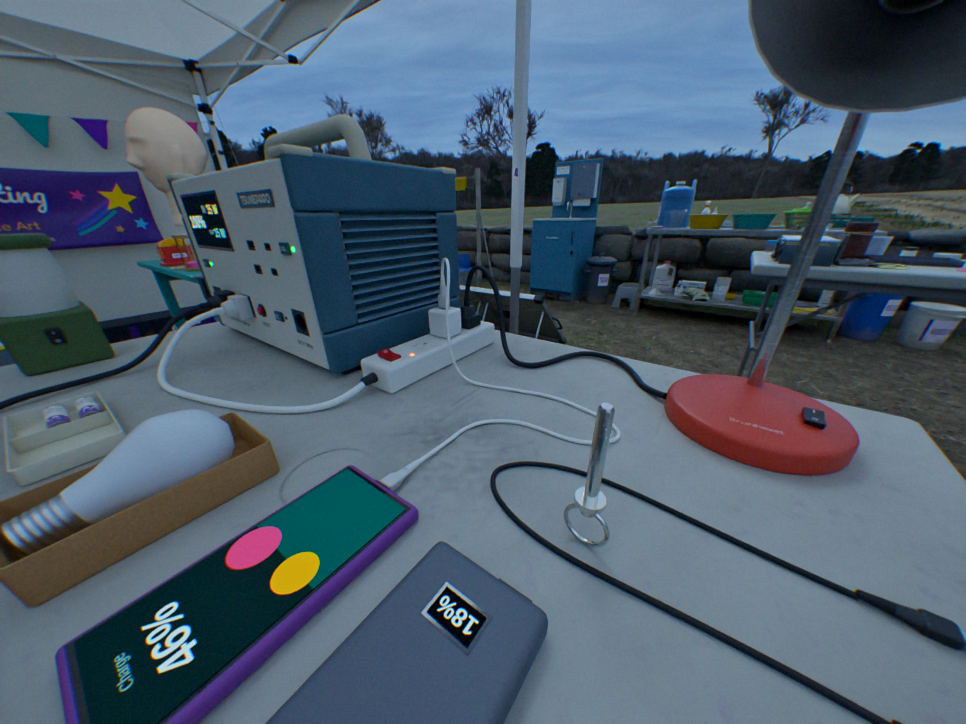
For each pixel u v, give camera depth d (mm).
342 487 226
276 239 357
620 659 147
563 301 3854
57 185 2184
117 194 2403
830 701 133
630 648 150
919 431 296
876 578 178
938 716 128
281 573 172
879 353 2354
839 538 200
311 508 210
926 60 169
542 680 140
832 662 145
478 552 194
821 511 218
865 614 162
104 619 153
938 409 1681
